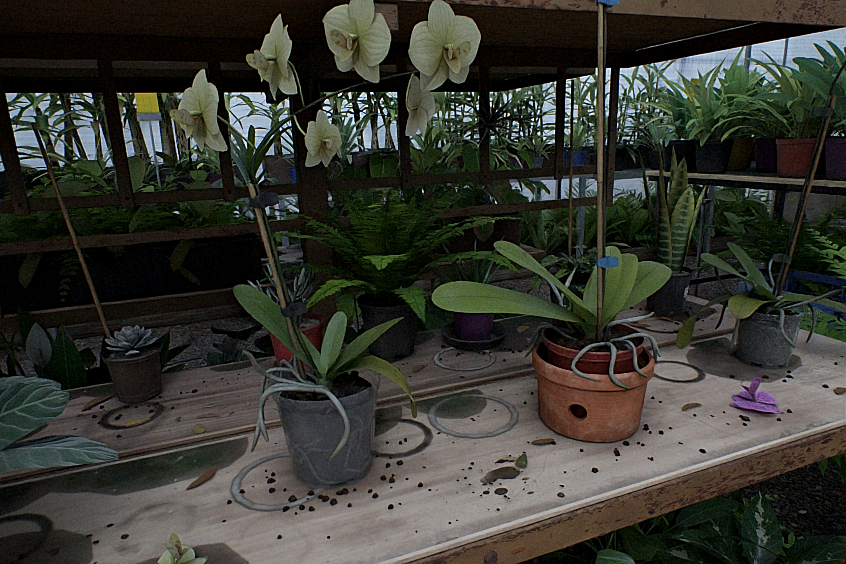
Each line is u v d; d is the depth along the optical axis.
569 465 0.646
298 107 1.171
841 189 1.882
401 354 0.975
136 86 1.587
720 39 1.143
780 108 2.223
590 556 1.137
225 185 1.139
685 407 0.768
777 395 0.797
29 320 1.341
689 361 0.925
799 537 1.220
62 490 0.631
